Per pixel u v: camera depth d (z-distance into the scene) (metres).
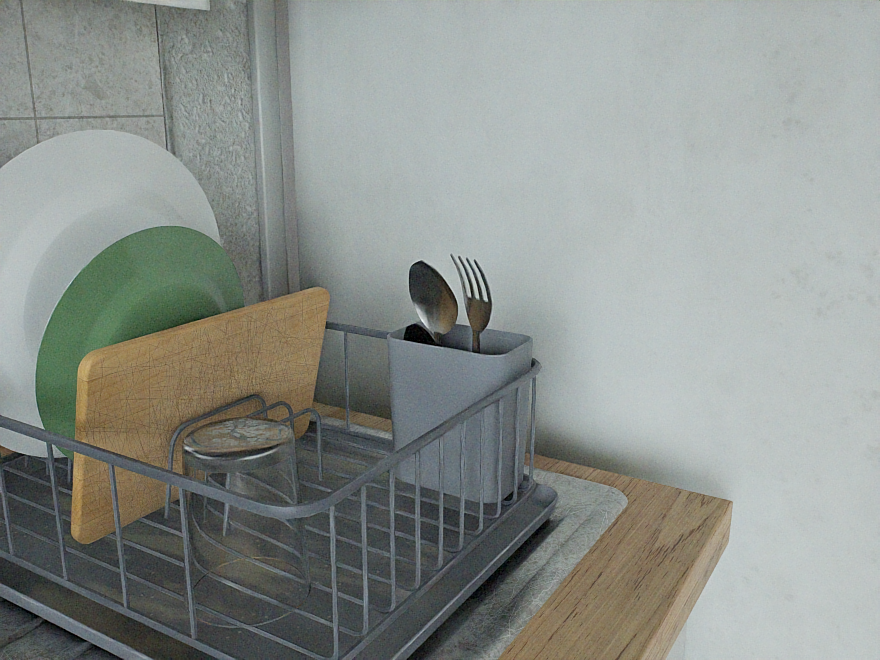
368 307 1.017
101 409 0.513
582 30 0.779
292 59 1.003
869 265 0.677
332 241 1.029
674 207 0.763
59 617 0.496
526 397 0.612
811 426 0.733
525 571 0.562
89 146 0.609
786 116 0.690
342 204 1.006
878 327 0.683
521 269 0.875
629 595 0.539
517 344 0.622
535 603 0.525
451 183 0.905
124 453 0.545
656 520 0.635
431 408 0.604
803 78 0.677
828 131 0.674
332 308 1.054
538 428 0.906
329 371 1.082
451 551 0.545
